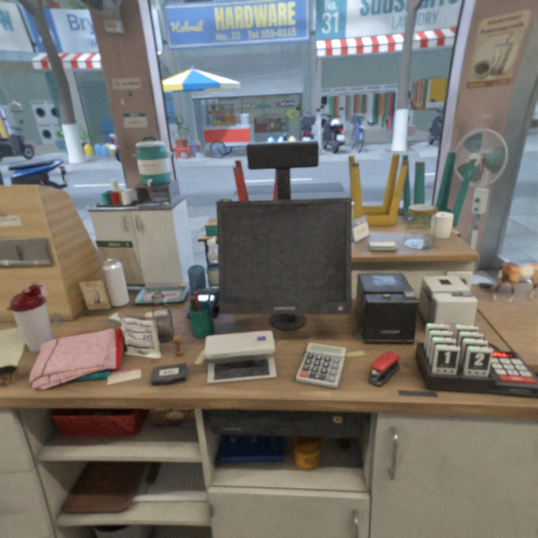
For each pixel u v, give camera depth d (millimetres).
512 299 1403
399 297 1145
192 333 1280
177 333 1299
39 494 1218
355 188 2715
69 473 1348
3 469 1178
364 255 1360
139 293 1554
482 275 3692
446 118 3450
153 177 3393
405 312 1135
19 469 1175
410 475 1072
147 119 3492
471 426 992
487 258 3794
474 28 3061
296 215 1100
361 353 1149
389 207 3040
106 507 1309
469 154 3065
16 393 1072
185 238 3699
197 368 1123
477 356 952
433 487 1081
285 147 1097
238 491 1157
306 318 1345
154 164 3354
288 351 1175
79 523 1288
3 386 1102
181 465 1433
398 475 1076
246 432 1071
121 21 3192
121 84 3396
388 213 2988
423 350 1086
